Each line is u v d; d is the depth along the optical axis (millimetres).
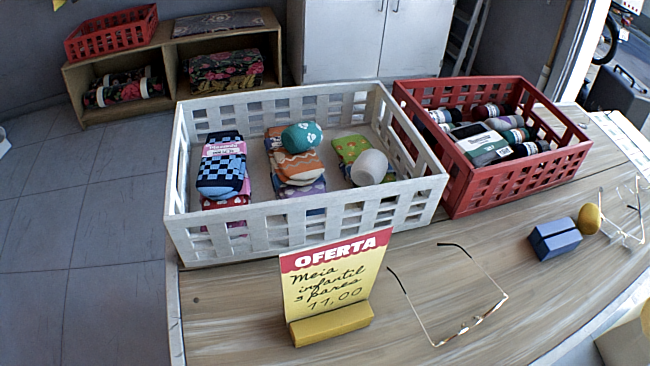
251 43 1951
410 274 467
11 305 805
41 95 1676
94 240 1084
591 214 503
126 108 1587
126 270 1016
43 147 1452
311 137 554
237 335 389
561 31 1278
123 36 1342
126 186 1296
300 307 359
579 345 836
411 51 1795
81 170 1345
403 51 1784
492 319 410
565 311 407
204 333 386
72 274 964
